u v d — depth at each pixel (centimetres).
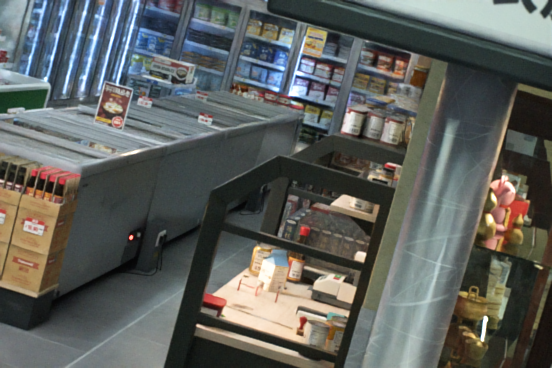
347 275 609.2
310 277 596.8
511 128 407.4
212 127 1182.3
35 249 768.4
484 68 58.1
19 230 768.8
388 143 600.3
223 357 474.7
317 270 602.0
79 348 765.2
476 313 472.9
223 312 505.2
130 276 968.6
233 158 1258.3
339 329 477.3
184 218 1123.7
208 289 994.4
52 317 811.7
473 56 58.1
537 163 620.3
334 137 590.5
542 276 496.0
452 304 66.9
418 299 66.1
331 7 58.8
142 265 989.3
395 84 1794.6
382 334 66.9
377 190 458.8
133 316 864.4
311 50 1793.2
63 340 771.8
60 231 779.1
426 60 1247.2
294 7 59.0
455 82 65.4
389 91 1796.4
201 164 1128.6
